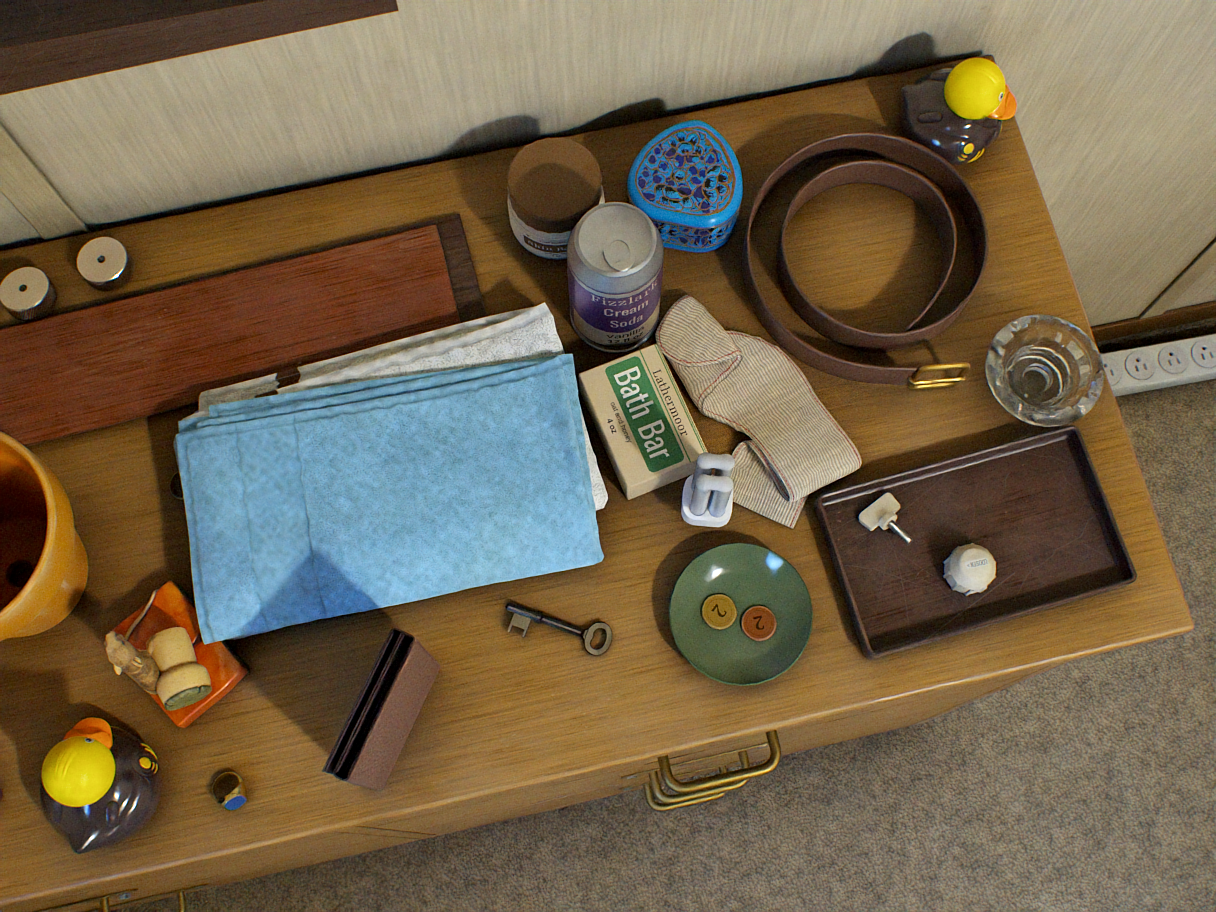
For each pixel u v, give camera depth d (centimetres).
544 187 93.6
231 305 96.7
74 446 94.5
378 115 95.4
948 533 92.8
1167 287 173.6
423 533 88.6
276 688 89.7
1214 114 126.5
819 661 90.5
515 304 97.8
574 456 89.6
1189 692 174.6
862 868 168.1
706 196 94.7
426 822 126.2
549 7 87.8
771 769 103.5
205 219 99.7
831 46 100.1
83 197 96.7
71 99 85.5
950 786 171.0
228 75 86.9
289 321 96.4
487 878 167.5
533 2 86.9
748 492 93.4
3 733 88.8
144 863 86.4
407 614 91.2
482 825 169.3
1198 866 168.3
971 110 95.4
